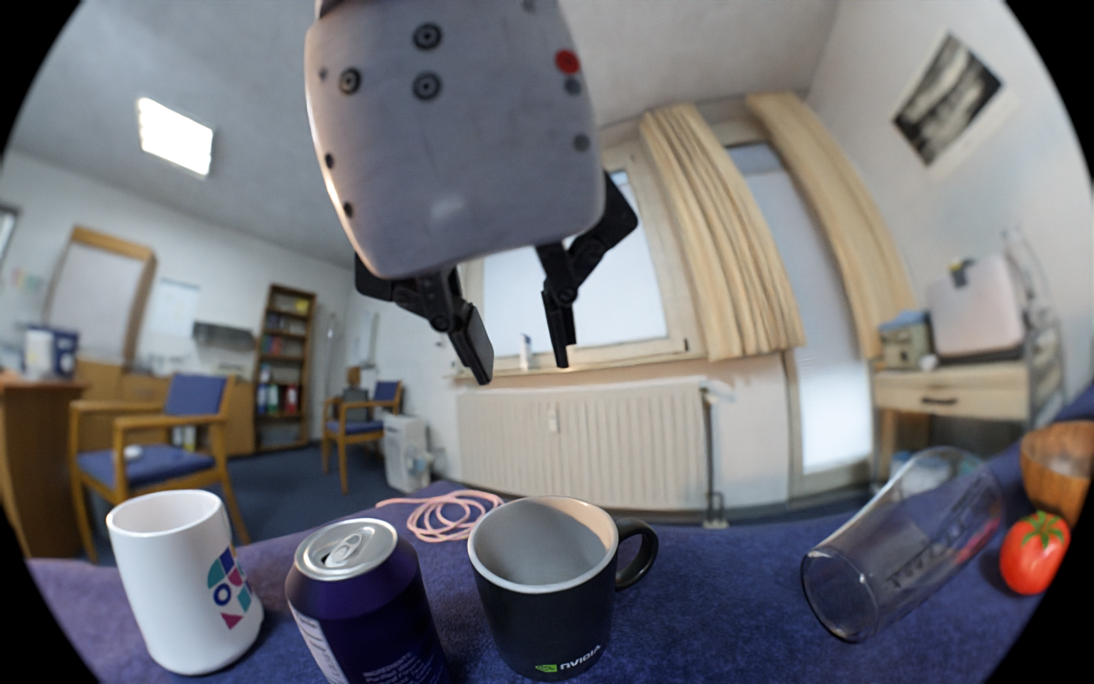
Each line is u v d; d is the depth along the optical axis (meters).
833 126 0.654
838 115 0.579
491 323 1.665
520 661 0.061
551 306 0.105
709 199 0.898
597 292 1.362
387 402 1.599
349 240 2.208
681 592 0.108
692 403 0.863
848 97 0.450
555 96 0.050
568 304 0.102
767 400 0.812
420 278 0.086
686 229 1.001
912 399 0.284
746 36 0.542
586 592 0.071
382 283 0.092
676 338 1.117
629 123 1.267
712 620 0.075
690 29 0.606
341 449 1.194
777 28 0.426
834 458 0.645
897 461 0.311
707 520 0.800
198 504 0.055
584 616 0.068
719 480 0.836
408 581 0.058
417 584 0.062
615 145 1.463
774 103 0.767
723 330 0.836
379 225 0.065
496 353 1.602
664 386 0.926
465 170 0.059
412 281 0.100
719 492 0.766
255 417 1.390
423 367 1.776
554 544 0.142
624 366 1.137
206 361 1.153
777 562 0.099
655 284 1.218
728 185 0.867
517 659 0.062
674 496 0.813
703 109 1.072
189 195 0.777
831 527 0.100
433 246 0.073
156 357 0.694
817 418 0.736
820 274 0.812
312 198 1.480
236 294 1.482
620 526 0.126
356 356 2.329
